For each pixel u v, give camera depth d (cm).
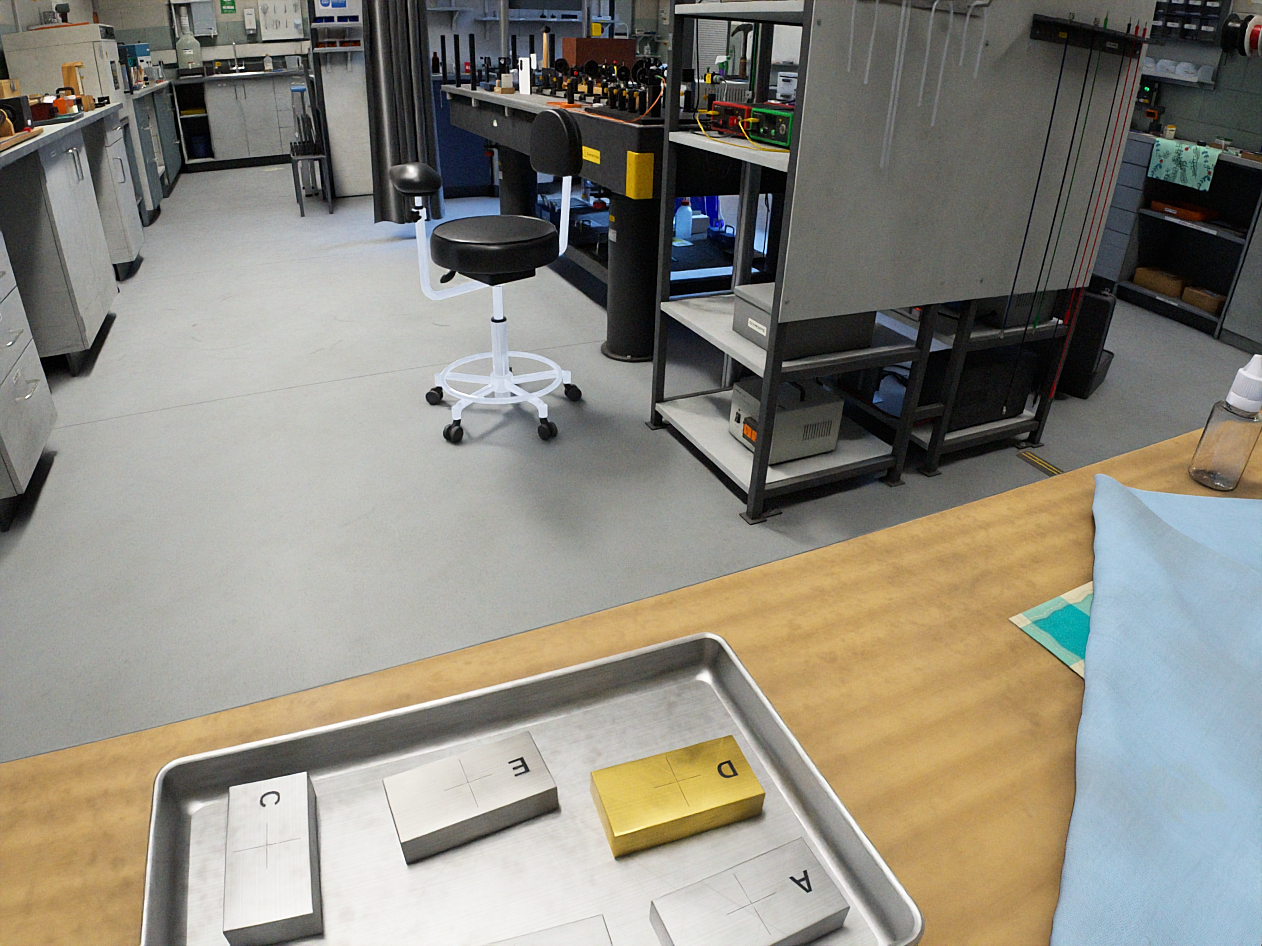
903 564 35.9
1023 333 210.2
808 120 147.6
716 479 215.8
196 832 22.1
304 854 20.5
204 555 178.6
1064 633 31.4
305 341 302.3
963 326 197.9
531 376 247.7
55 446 223.5
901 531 38.3
